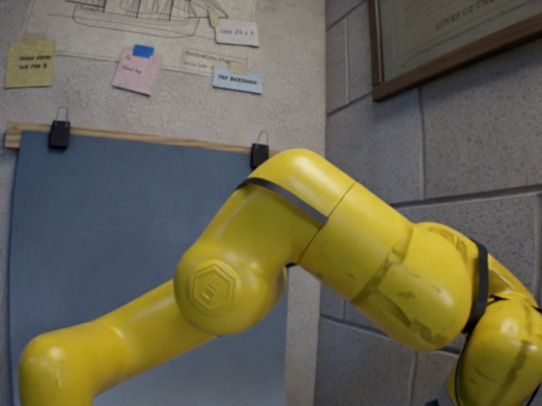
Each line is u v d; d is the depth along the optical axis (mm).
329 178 309
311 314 837
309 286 840
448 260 292
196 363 711
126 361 431
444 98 562
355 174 767
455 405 301
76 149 664
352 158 780
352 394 702
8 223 632
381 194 691
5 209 632
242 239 311
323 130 880
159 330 441
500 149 465
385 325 297
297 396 812
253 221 309
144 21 748
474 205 502
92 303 653
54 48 678
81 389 341
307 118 867
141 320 446
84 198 664
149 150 713
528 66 420
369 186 724
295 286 828
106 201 678
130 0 739
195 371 708
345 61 820
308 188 302
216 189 754
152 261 699
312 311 838
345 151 803
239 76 812
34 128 639
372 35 704
